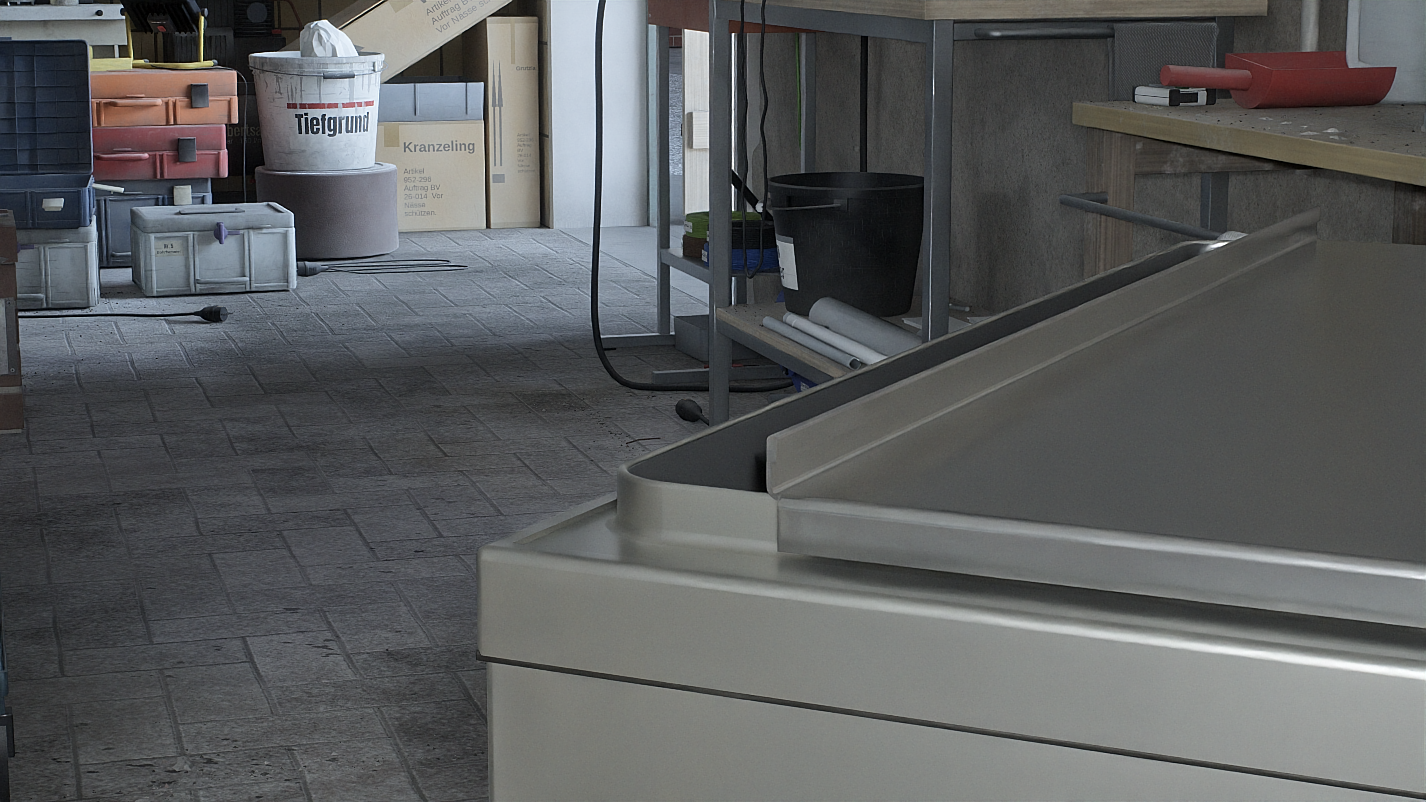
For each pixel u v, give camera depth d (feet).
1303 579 1.676
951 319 14.414
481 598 1.886
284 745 9.872
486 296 21.834
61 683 10.682
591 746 1.870
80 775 9.525
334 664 10.955
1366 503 1.815
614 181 26.806
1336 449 2.002
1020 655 1.699
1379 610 1.657
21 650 11.169
